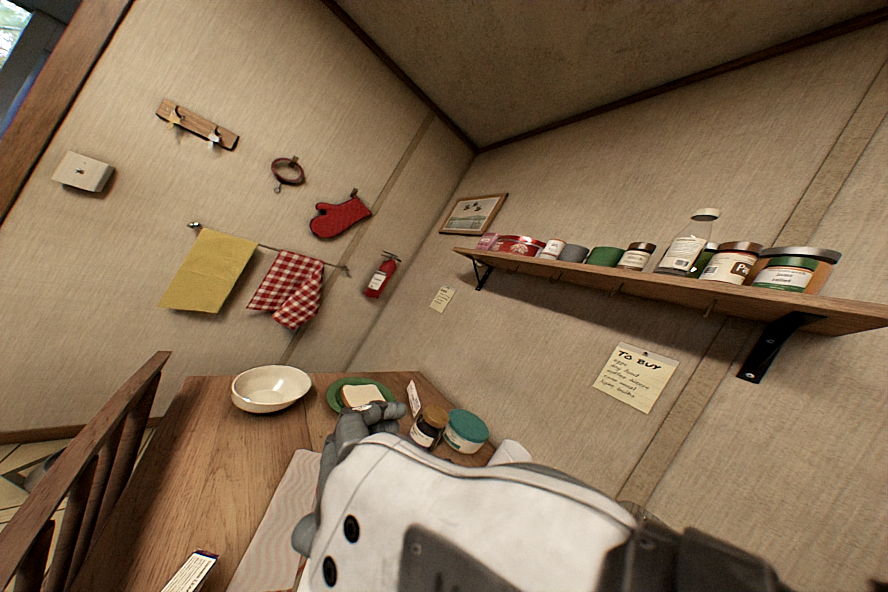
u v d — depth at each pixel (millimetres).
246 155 822
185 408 429
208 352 962
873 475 301
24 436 753
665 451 423
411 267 1348
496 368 723
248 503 320
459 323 908
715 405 409
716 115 594
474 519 65
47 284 680
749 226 471
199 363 958
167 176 737
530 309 726
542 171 939
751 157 513
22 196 610
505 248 663
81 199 662
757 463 359
